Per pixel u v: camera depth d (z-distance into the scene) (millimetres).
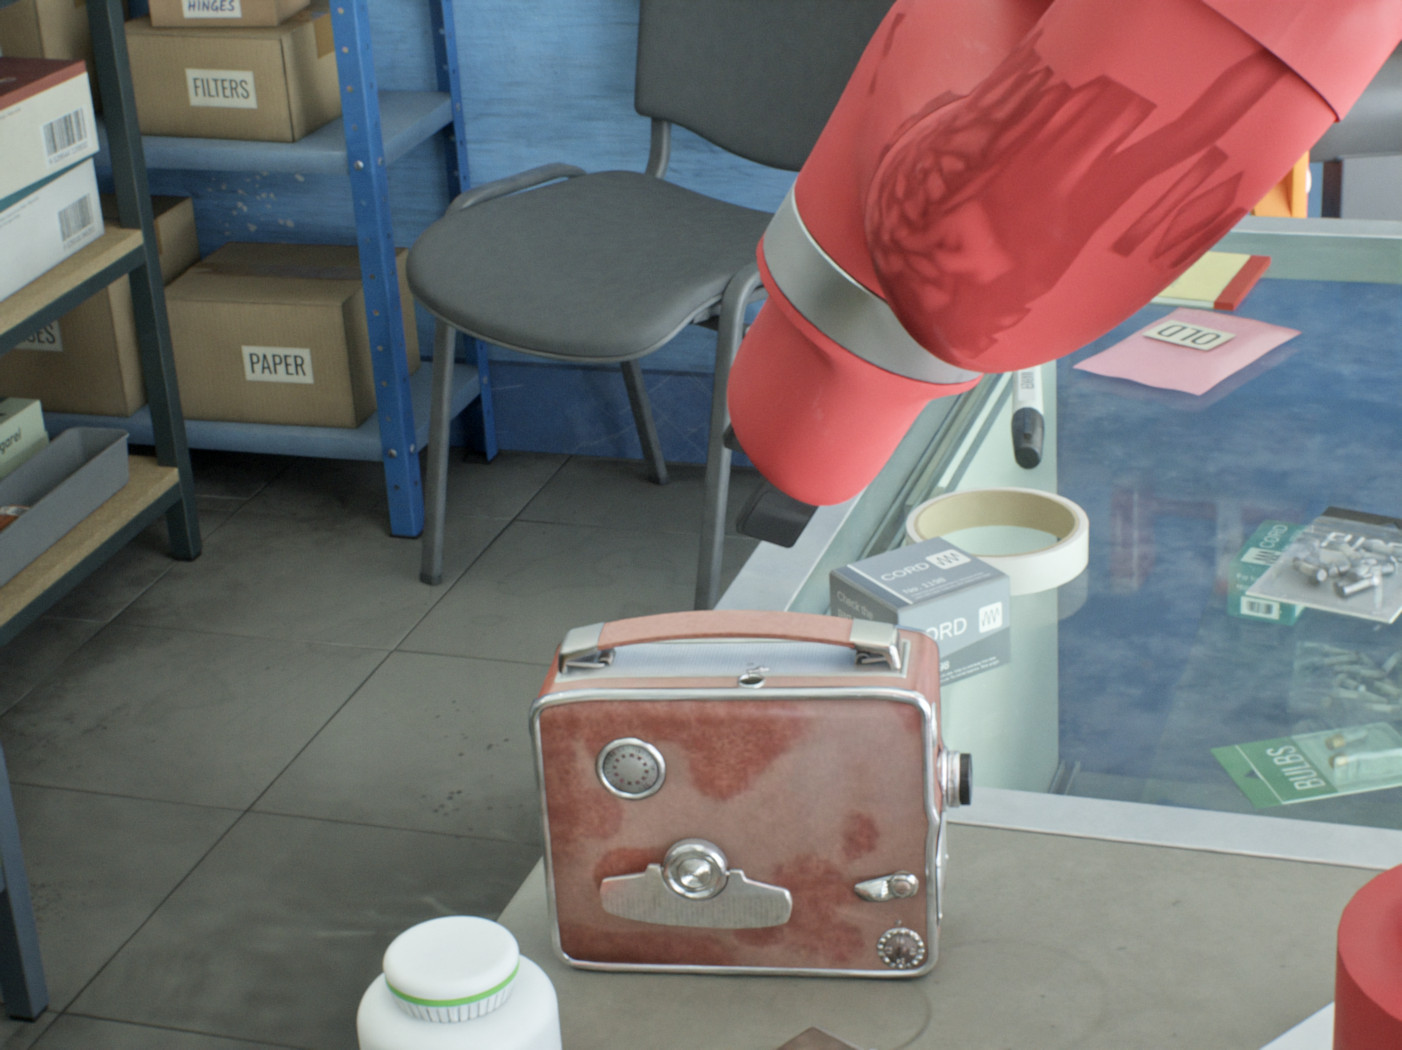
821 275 756
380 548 3620
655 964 987
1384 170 2395
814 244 757
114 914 2803
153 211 3803
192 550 3605
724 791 952
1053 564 1265
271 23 3482
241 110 3495
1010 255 684
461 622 3395
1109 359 1519
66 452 3503
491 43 3657
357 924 2757
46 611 3499
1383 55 668
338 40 3368
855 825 951
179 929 2769
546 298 3141
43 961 2728
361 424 3654
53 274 3270
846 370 764
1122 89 657
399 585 3508
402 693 3225
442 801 2981
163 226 3783
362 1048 823
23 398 3773
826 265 754
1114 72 655
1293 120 665
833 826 952
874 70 742
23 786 3068
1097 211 676
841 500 799
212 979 2680
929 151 691
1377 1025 800
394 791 3008
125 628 3437
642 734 947
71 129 3284
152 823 2973
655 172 3542
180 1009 2634
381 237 3468
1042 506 1323
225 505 3787
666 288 3054
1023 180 673
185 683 3284
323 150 3449
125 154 3378
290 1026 2596
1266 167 674
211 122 3519
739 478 3767
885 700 928
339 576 3545
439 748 3094
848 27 3255
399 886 2820
